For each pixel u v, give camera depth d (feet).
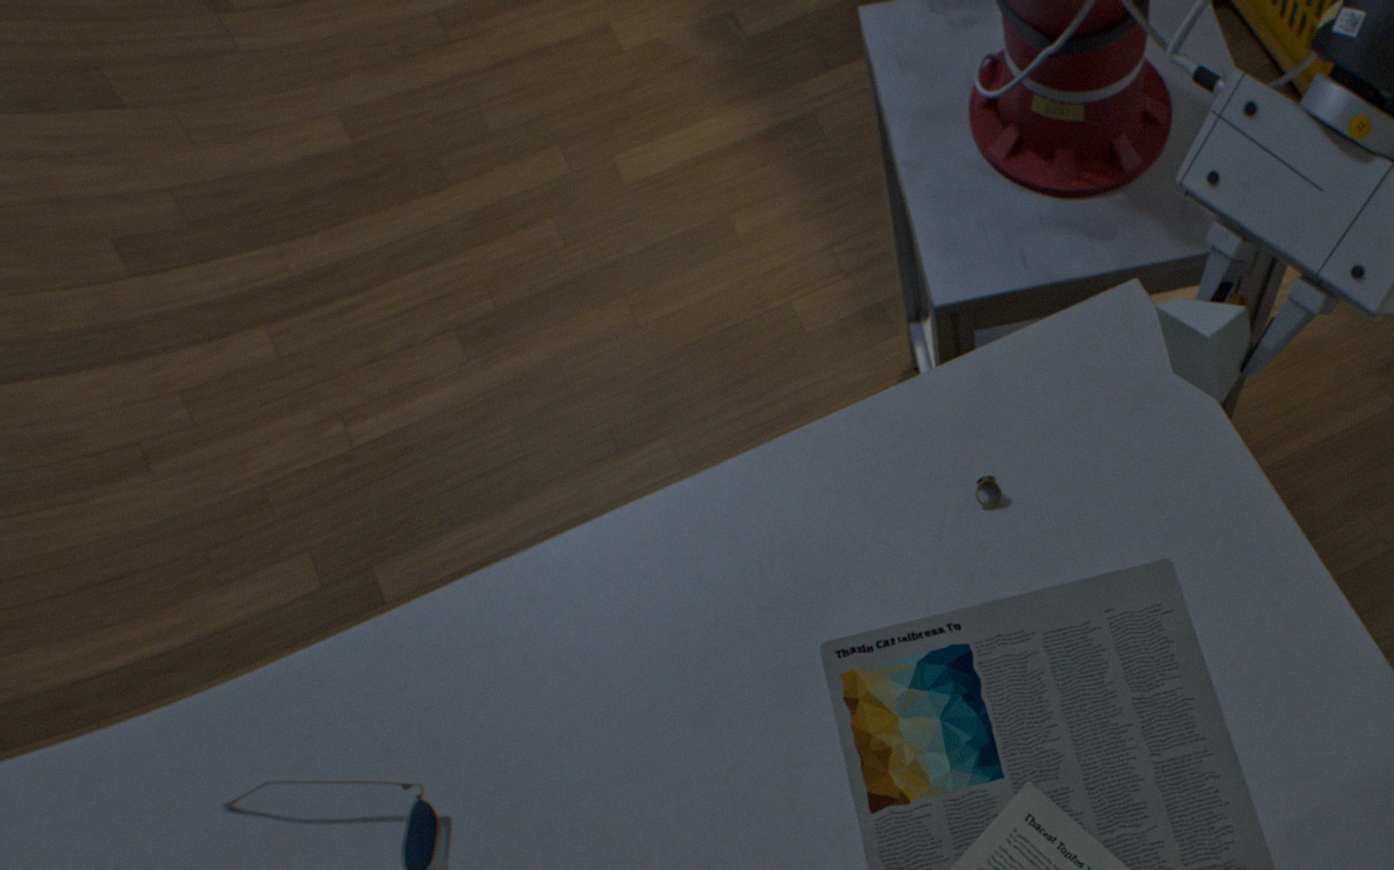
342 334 5.711
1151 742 2.469
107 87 6.089
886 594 2.575
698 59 6.285
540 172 6.036
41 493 5.407
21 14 6.166
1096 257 3.423
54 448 5.480
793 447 2.690
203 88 6.127
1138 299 2.827
